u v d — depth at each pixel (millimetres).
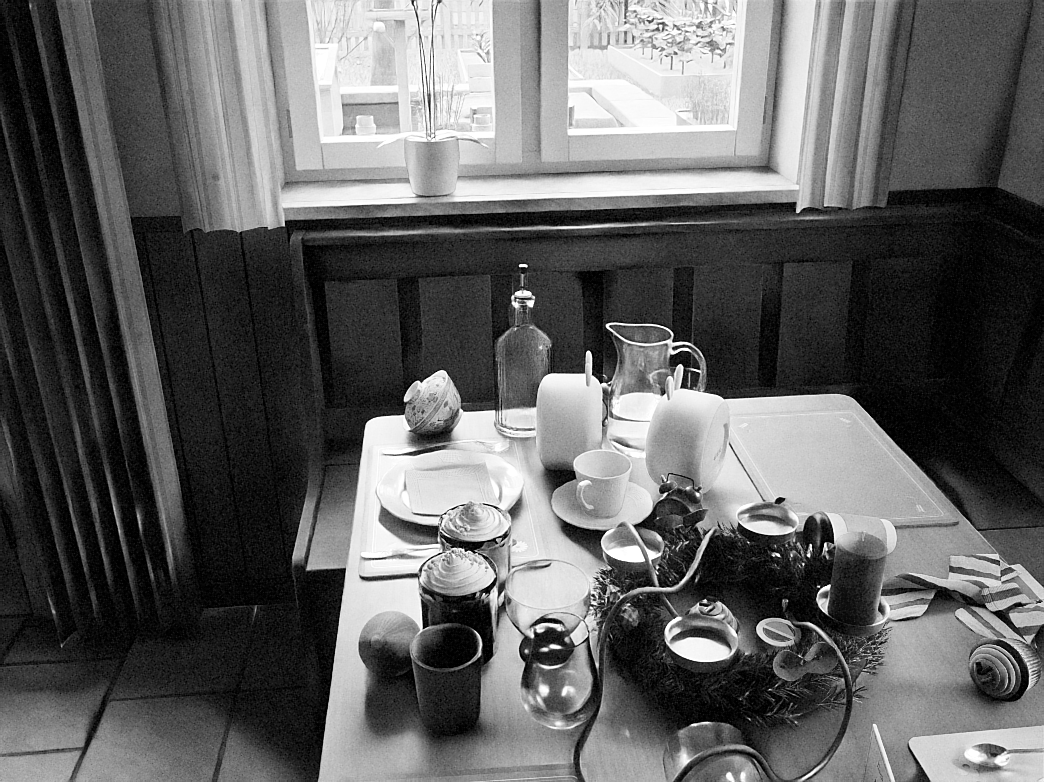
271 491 2266
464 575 1037
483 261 2028
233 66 1795
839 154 1967
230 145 1843
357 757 963
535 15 2061
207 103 1825
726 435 1409
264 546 2326
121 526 2125
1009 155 2055
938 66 1987
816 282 2108
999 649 1006
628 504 1369
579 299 2079
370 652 1028
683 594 1194
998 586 1170
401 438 1582
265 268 2042
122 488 2120
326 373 2153
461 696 965
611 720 1004
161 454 2100
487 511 1146
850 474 1443
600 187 2068
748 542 1201
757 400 1691
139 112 1897
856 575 982
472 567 1047
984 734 971
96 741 1992
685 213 2067
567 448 1400
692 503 1287
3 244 1891
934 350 2200
